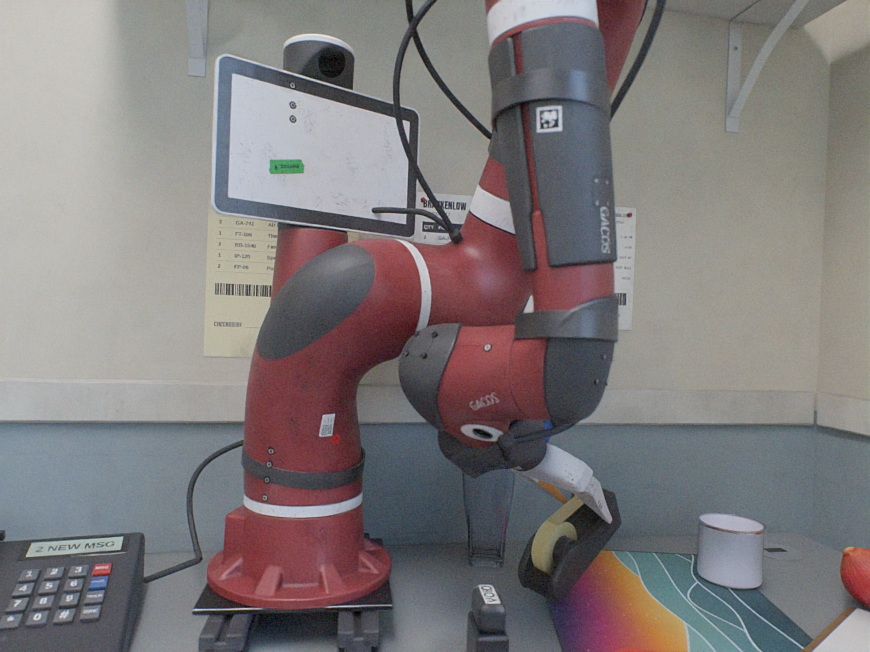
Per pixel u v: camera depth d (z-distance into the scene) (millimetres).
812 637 714
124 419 877
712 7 1022
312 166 701
